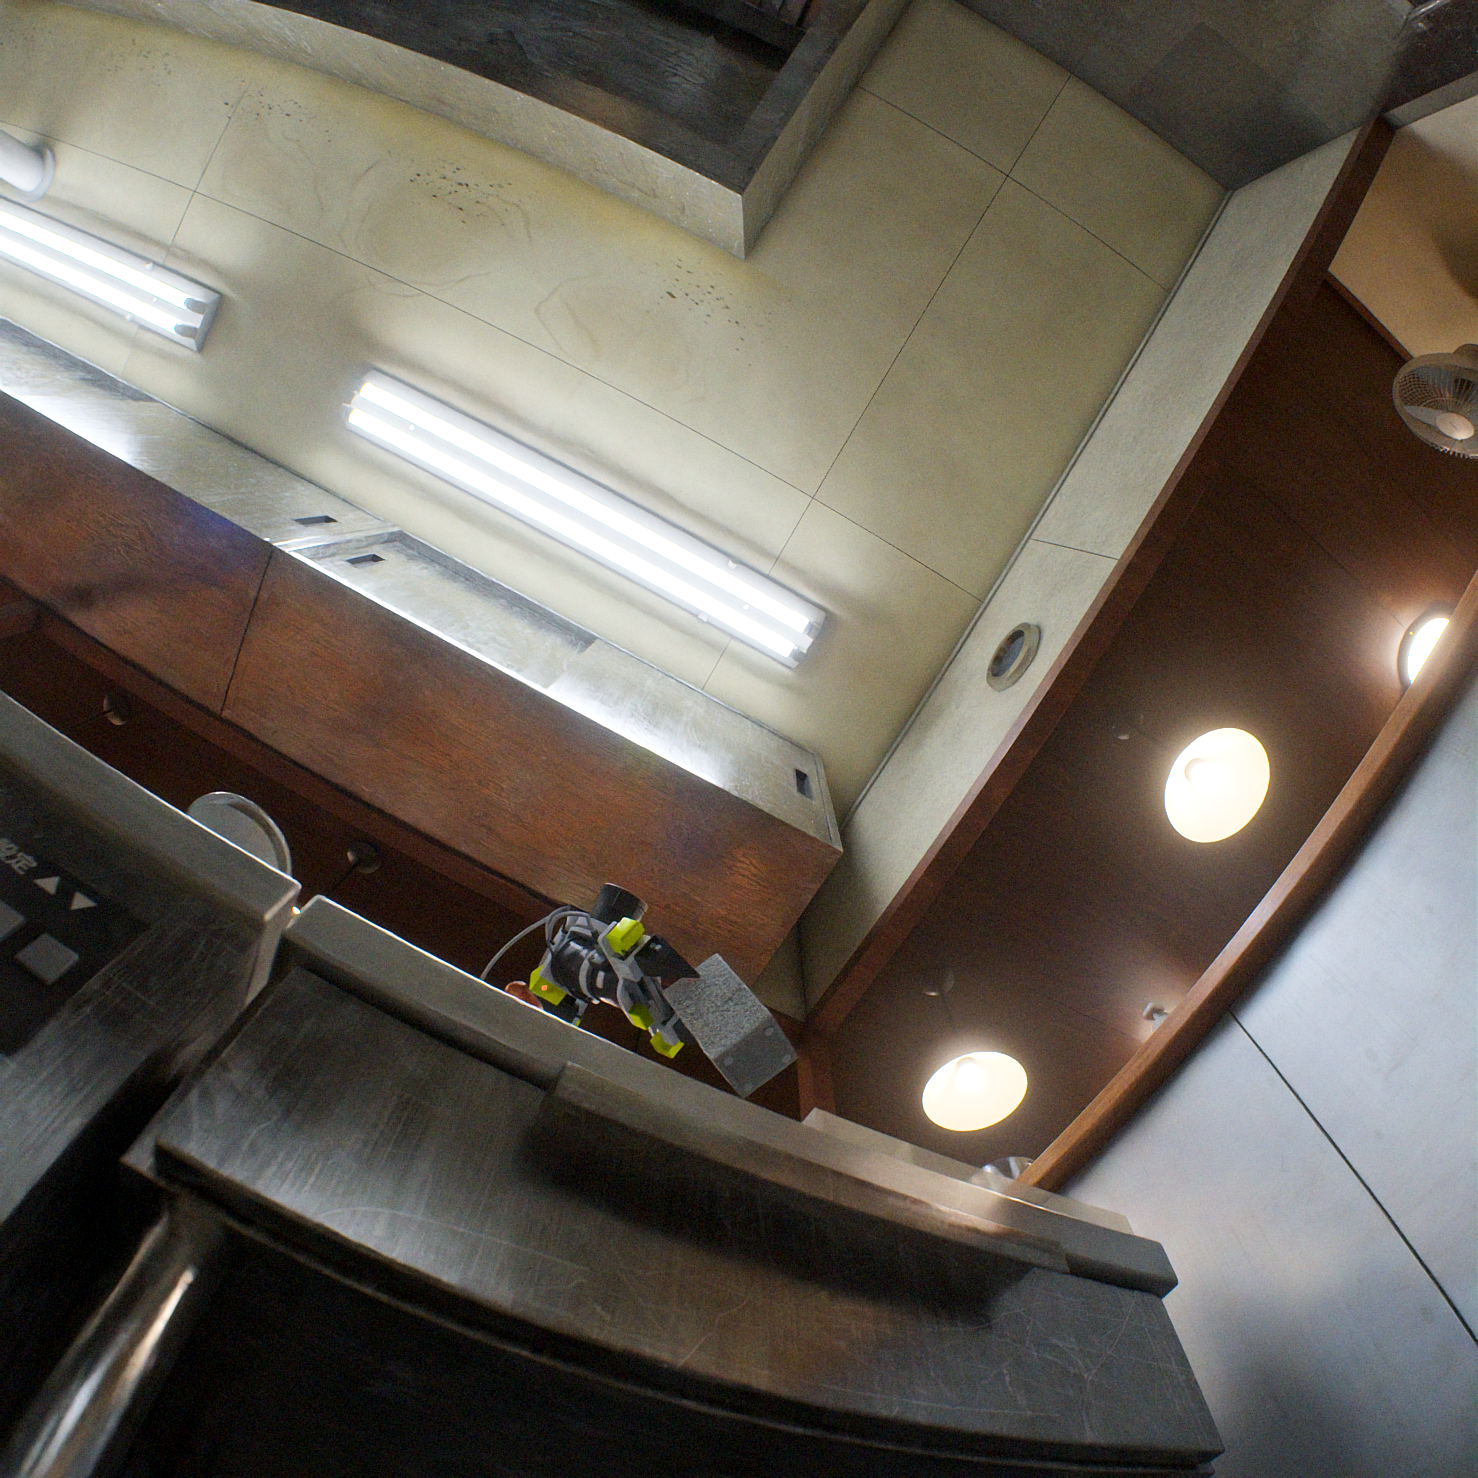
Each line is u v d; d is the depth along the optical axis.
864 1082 2.343
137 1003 0.267
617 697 1.576
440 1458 0.293
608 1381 0.261
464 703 1.379
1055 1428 0.303
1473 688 0.558
